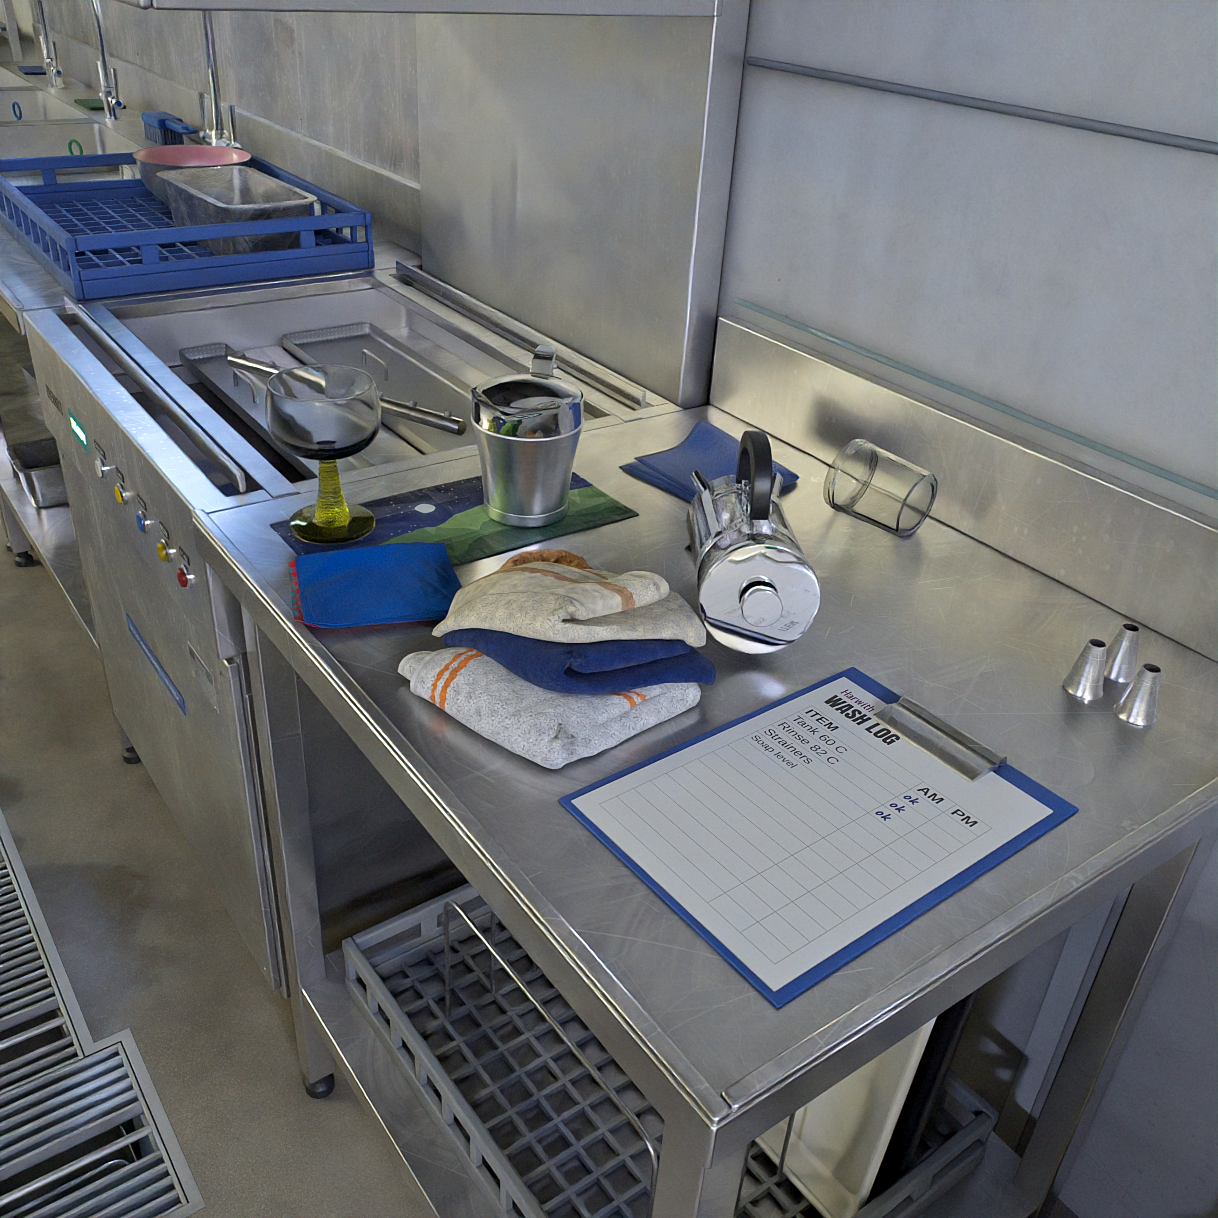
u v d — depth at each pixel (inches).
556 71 61.97
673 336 59.83
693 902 29.70
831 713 37.25
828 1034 26.23
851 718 37.07
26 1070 64.60
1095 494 43.80
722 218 57.00
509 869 30.14
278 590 42.10
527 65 63.98
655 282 59.86
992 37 43.22
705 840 31.74
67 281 70.13
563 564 43.05
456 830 31.88
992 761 35.27
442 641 39.84
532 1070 55.38
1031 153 43.17
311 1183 59.82
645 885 30.37
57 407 66.20
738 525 39.46
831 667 39.90
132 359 61.93
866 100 48.65
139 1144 70.13
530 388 45.32
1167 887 41.30
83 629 87.49
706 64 52.68
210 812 63.51
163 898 76.03
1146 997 49.14
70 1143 61.52
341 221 76.89
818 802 33.41
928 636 42.05
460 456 53.51
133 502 56.25
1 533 116.78
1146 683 37.47
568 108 61.97
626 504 50.00
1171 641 42.78
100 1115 63.07
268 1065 65.68
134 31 124.19
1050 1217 57.11
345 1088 64.71
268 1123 62.59
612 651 35.66
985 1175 52.38
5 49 177.21
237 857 60.79
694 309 58.62
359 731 36.40
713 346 60.83
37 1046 71.28
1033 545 46.70
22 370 134.16
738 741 35.67
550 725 33.97
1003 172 44.33
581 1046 57.05
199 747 61.27
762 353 56.67
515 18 63.73
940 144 46.28
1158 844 33.35
